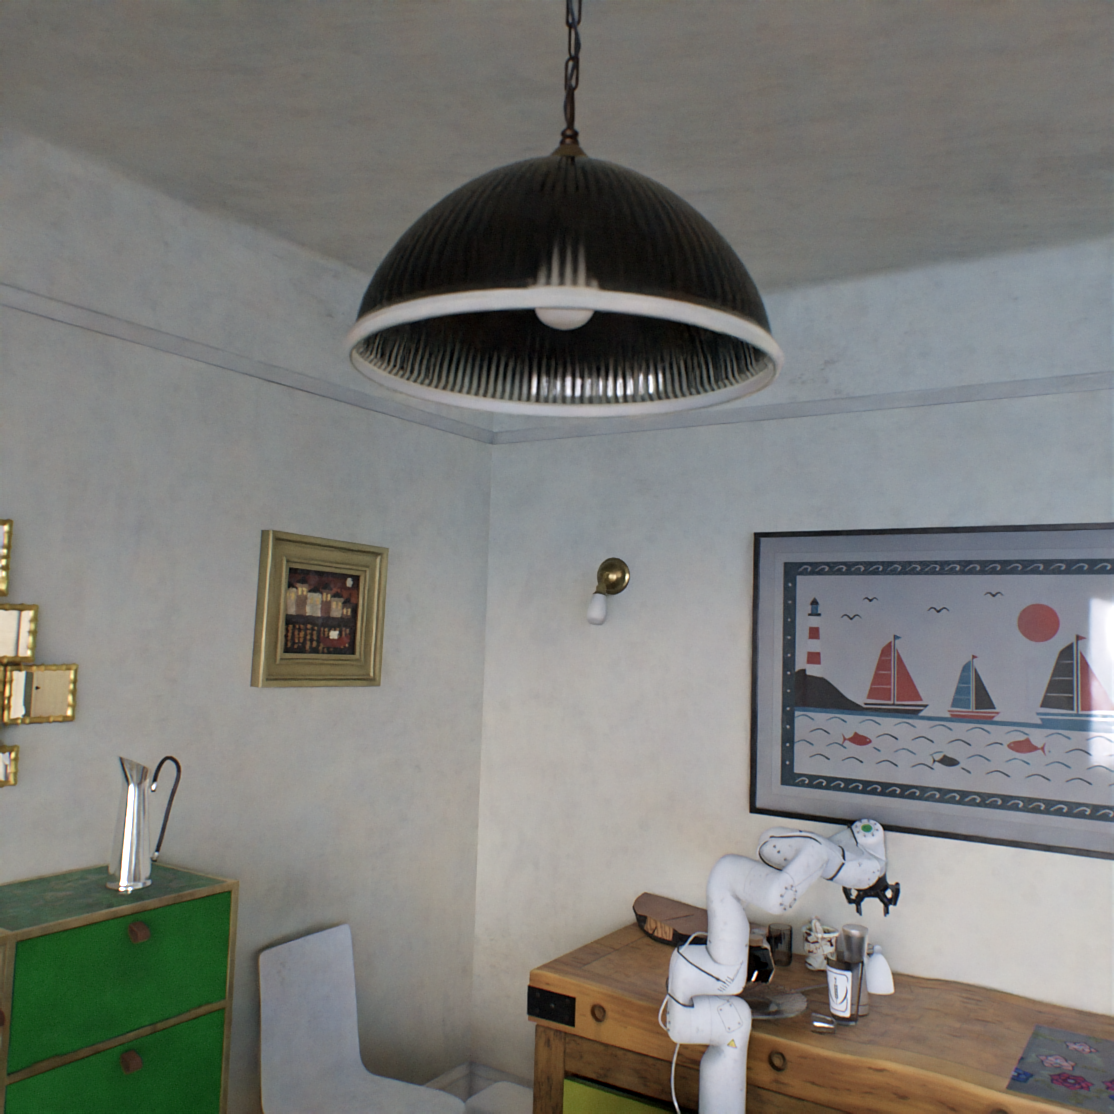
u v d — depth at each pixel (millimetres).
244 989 2751
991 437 2801
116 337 2460
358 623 3113
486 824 3607
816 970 2790
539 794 3498
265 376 2835
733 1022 2099
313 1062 2728
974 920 2724
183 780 2601
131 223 2502
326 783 3015
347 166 2397
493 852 3581
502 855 3559
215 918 2213
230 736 2726
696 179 2408
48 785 2302
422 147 2291
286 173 2445
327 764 3019
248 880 2768
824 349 3080
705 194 2488
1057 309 2737
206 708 2663
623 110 2101
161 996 2098
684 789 3208
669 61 1916
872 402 2970
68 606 2349
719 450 3239
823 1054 2260
